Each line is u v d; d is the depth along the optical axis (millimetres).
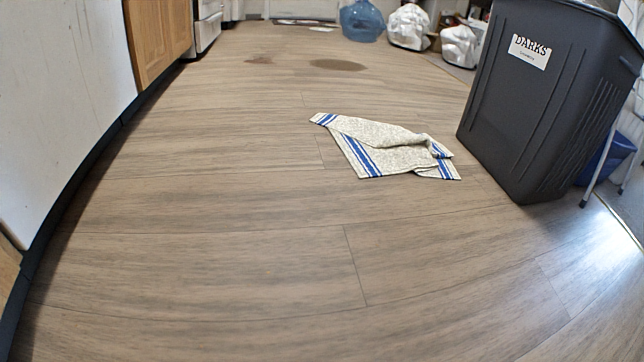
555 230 539
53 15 273
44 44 272
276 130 787
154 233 456
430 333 352
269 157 678
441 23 3328
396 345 339
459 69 1876
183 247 443
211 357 303
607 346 263
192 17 1175
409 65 1654
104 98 508
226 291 389
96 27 422
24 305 265
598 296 364
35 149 287
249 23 2707
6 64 195
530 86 517
